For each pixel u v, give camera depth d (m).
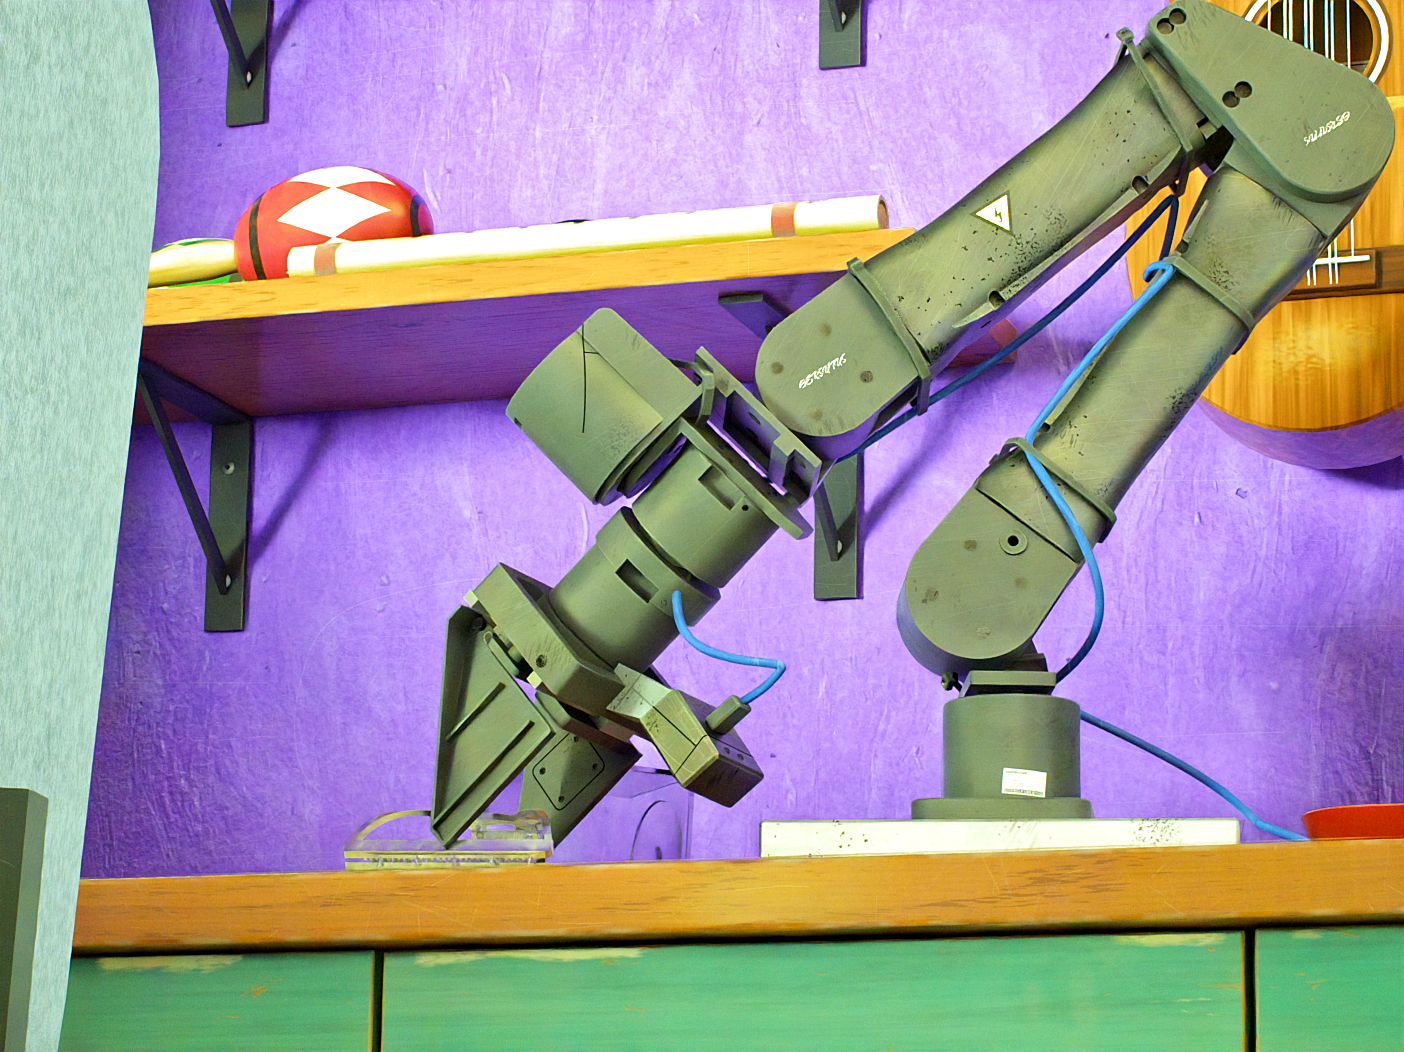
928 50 2.278
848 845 1.745
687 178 2.310
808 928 1.714
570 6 2.356
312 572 2.334
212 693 2.339
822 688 2.221
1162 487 2.183
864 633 2.220
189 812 2.328
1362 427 2.050
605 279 2.091
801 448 1.843
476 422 2.320
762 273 2.064
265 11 2.414
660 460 1.862
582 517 2.287
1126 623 2.174
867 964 1.722
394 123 2.377
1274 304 1.900
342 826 2.296
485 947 1.796
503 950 1.775
